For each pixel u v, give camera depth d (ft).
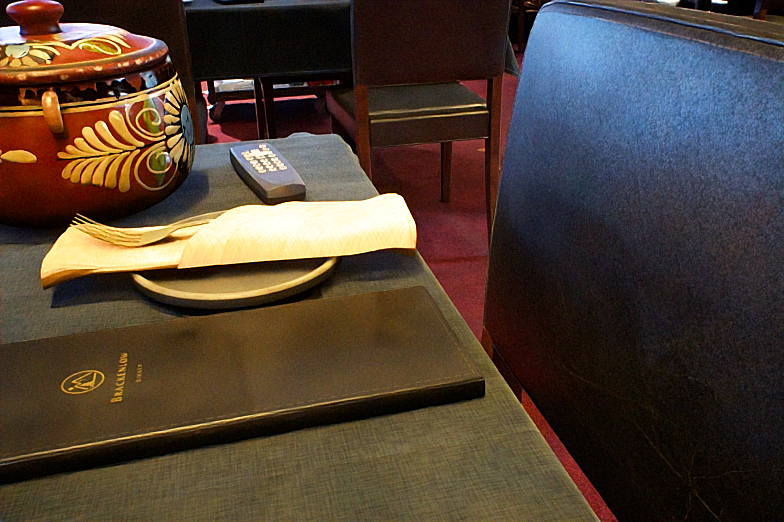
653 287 1.626
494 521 1.089
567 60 2.030
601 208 1.826
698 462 1.506
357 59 6.513
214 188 2.446
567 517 1.094
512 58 8.083
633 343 1.702
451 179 9.834
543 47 2.174
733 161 1.406
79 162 1.966
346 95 7.617
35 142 1.919
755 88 1.381
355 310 1.590
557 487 1.151
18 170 1.938
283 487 1.161
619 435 1.782
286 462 1.214
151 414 1.272
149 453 1.227
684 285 1.531
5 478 1.176
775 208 1.310
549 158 2.097
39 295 1.771
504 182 2.421
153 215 2.233
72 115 1.932
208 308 1.632
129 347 1.471
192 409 1.282
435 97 7.428
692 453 1.522
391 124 6.880
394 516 1.101
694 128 1.517
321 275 1.730
